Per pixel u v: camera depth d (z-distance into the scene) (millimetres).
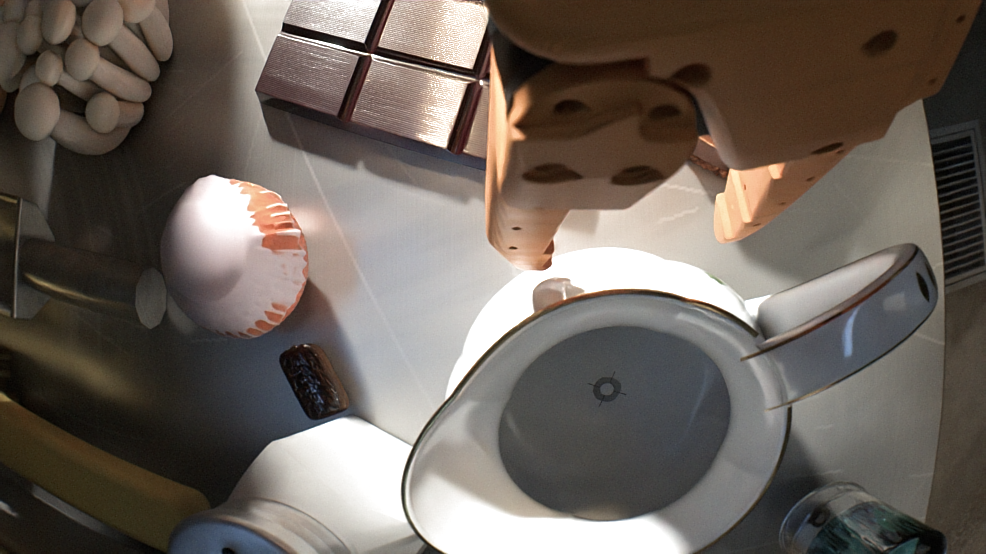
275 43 221
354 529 97
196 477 160
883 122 63
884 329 72
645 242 182
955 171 990
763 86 57
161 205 210
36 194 219
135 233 206
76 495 108
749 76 56
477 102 201
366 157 207
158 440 167
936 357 141
